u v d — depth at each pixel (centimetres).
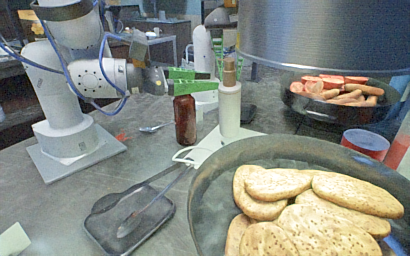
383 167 35.8
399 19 14.6
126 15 477.7
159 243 40.3
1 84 171.1
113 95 44.5
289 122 79.4
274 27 17.6
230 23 49.8
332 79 73.3
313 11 15.5
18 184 52.8
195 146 65.4
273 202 30.4
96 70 41.3
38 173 56.1
